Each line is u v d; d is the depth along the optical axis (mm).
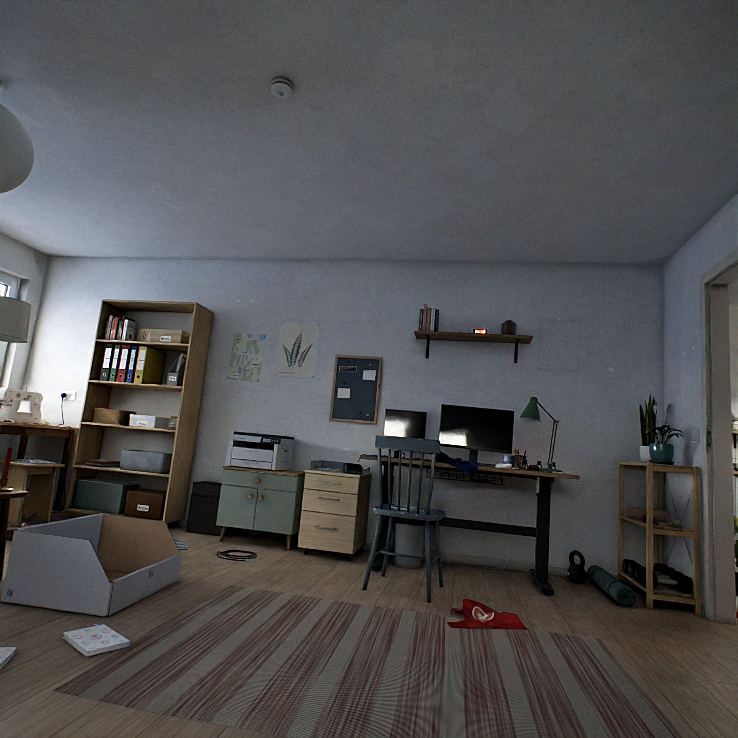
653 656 2182
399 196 3194
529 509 3738
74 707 1388
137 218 3890
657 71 2021
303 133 2635
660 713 1661
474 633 2253
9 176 2369
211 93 2391
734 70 1982
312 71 2191
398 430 3921
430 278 4188
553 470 3379
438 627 2286
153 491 4158
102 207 3750
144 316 4615
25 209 3912
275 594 2558
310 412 4187
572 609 2793
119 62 2242
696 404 3166
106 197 3580
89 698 1439
